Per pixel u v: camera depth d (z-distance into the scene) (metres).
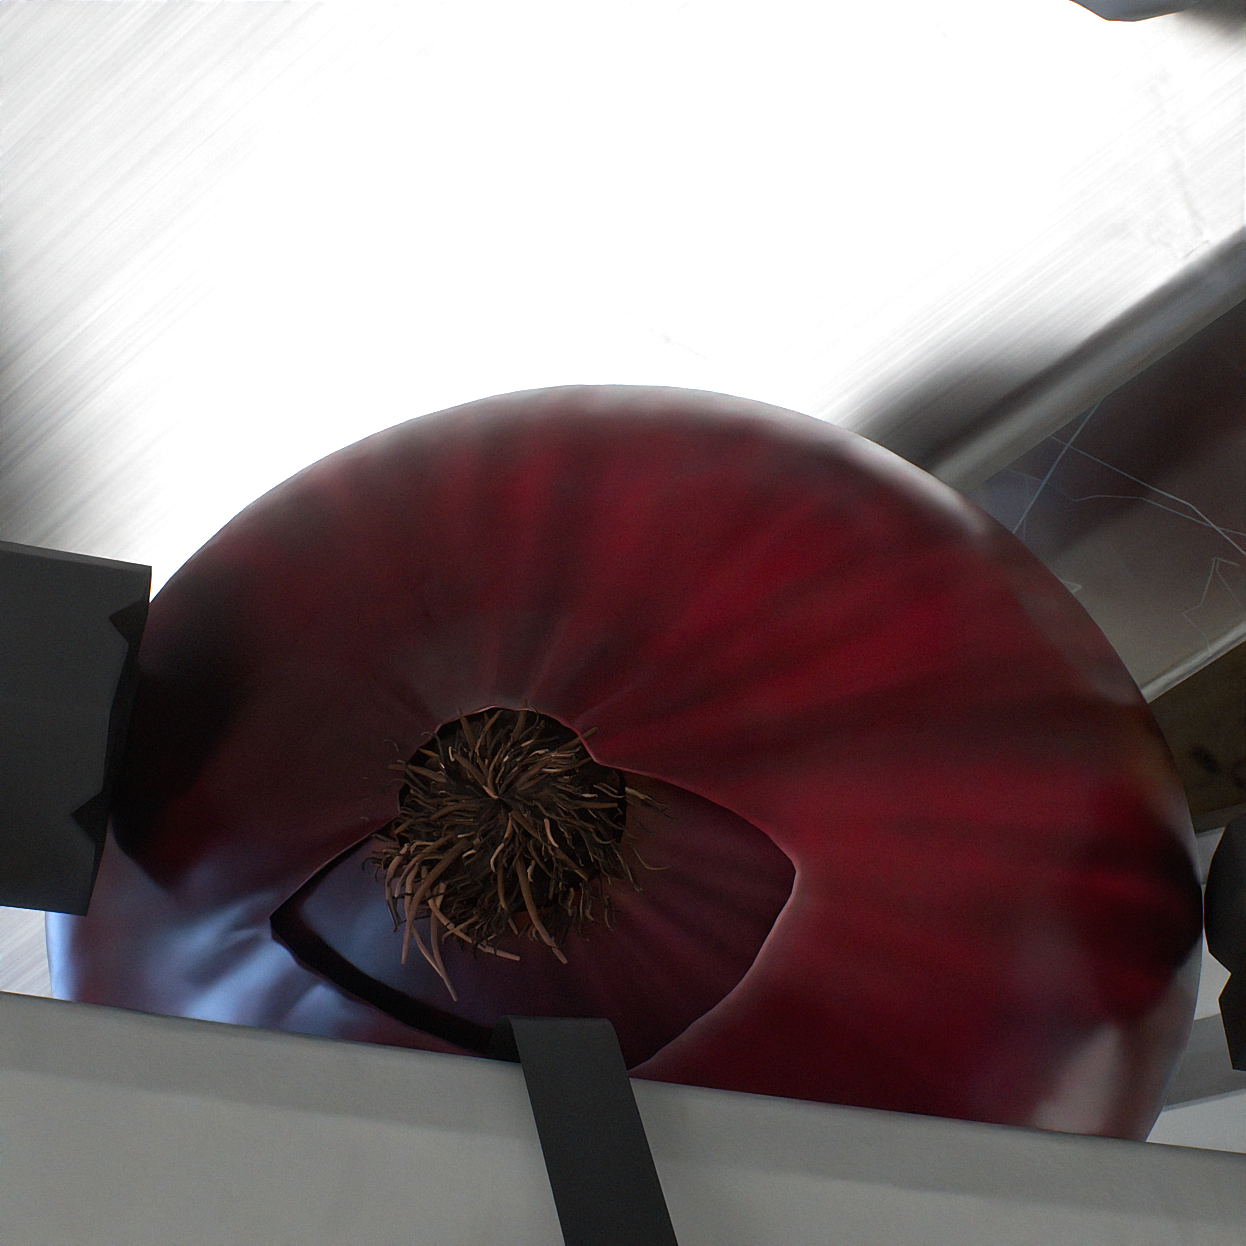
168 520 0.273
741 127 0.243
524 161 0.251
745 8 0.241
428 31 0.252
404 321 0.259
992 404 0.241
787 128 0.242
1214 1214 0.126
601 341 0.253
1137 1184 0.127
